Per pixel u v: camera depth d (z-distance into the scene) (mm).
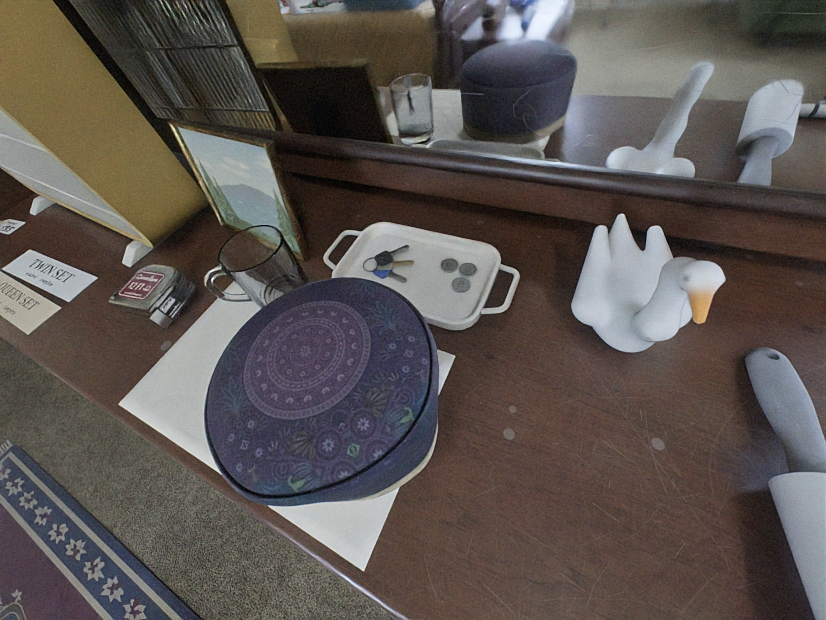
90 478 1141
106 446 1204
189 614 877
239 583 904
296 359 238
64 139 364
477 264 403
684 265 208
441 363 338
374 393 219
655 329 241
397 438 212
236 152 392
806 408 243
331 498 213
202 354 390
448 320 345
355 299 270
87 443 1222
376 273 416
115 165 409
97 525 1043
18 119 332
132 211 440
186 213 507
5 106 323
